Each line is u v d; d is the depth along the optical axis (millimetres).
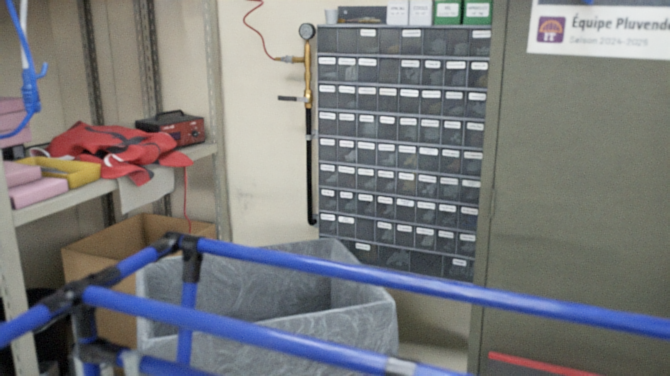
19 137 1819
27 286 2509
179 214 2465
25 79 1426
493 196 1368
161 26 2250
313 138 2110
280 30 2053
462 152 1739
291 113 2123
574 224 1319
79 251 2134
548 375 1414
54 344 2035
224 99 2223
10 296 1456
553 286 1376
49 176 1648
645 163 1228
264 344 757
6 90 2315
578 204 1304
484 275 1438
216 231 2409
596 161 1265
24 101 1435
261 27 2080
